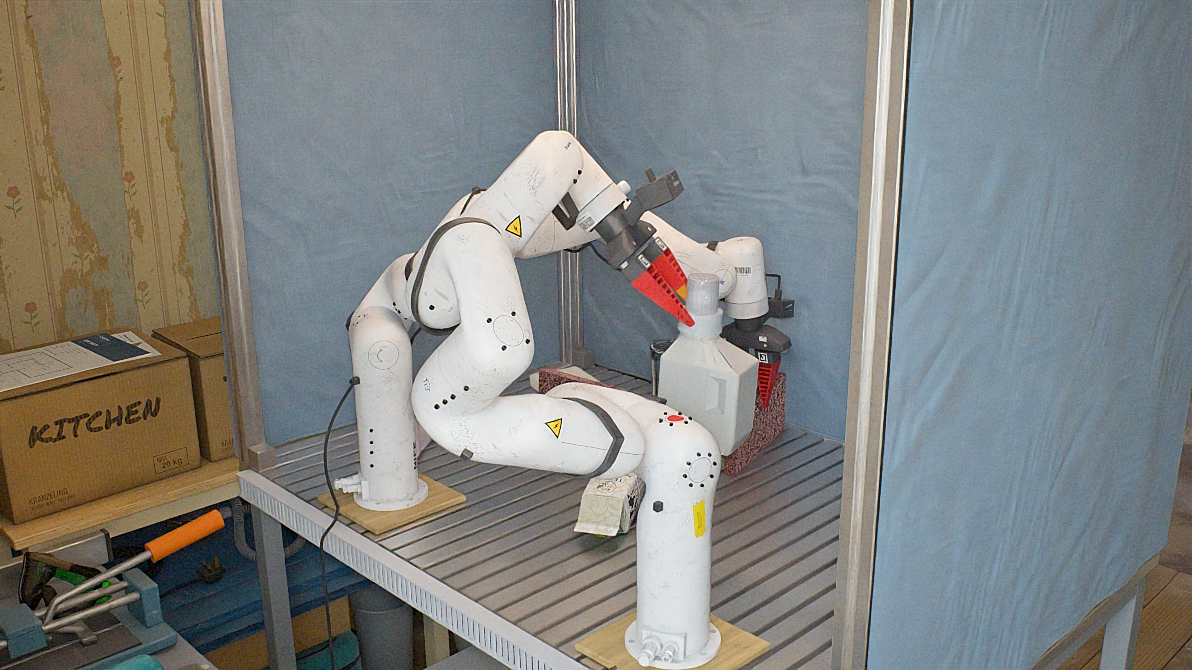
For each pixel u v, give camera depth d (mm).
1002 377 1200
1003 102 1076
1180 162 1433
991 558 1277
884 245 1002
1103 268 1327
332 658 1866
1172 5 1325
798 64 2048
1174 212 1453
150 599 1638
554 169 1414
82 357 2260
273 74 2009
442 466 2080
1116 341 1403
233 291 1992
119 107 2586
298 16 2017
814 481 1986
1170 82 1366
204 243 2802
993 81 1055
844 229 2048
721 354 1547
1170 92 1372
